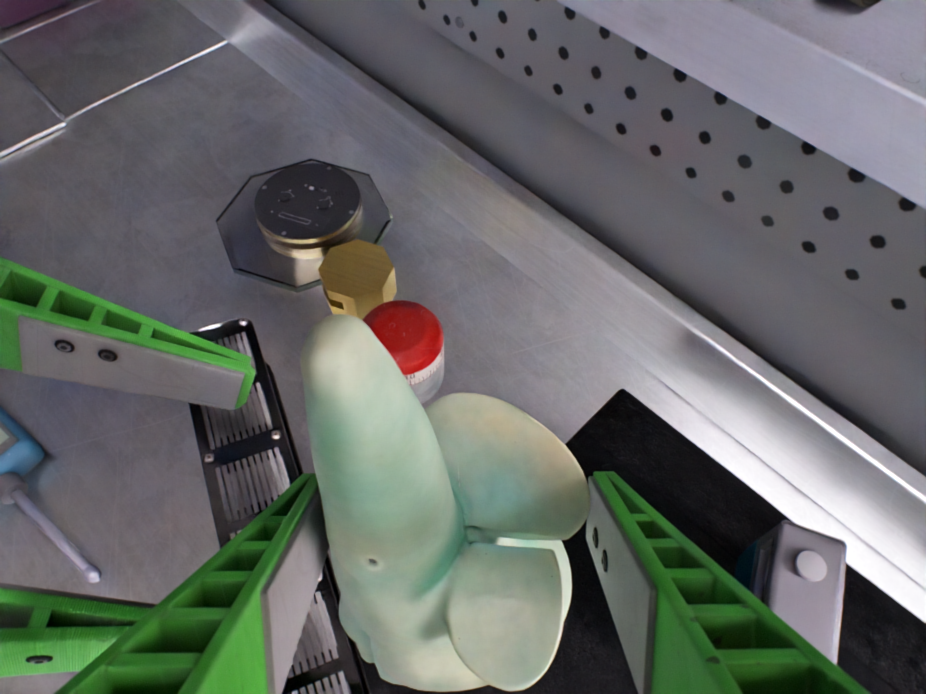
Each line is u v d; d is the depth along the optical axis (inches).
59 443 19.33
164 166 25.44
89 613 4.03
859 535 18.14
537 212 20.45
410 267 23.00
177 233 23.66
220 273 22.74
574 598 17.11
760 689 2.83
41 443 19.32
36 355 5.28
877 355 15.59
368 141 25.51
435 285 22.61
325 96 25.92
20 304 5.01
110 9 30.90
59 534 17.31
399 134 23.53
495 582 4.53
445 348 21.27
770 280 16.62
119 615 4.09
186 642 3.17
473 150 22.65
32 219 23.91
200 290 22.34
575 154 19.11
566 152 19.34
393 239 23.67
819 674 2.76
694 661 2.90
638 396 20.46
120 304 21.98
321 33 25.43
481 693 15.91
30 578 17.30
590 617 16.87
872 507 17.15
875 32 8.18
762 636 3.13
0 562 17.50
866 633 16.75
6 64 28.31
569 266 20.71
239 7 26.84
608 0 9.77
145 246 23.32
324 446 3.20
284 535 4.01
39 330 5.07
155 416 19.84
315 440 3.23
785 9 8.41
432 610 4.45
